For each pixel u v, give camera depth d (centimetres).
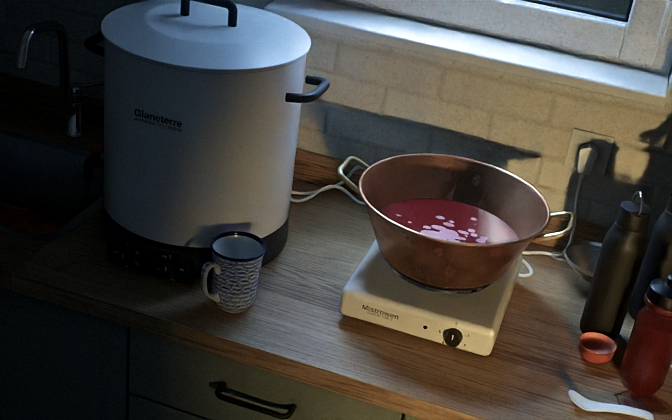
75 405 183.9
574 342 173.5
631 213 162.5
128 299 168.7
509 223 181.5
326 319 170.6
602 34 189.3
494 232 178.8
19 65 194.0
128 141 166.8
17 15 222.6
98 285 171.3
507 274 178.2
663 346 156.5
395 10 200.8
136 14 170.6
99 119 225.7
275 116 167.1
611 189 194.7
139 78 160.0
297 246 190.9
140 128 164.0
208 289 174.3
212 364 168.4
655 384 160.4
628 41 188.3
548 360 167.8
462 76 194.7
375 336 167.9
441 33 196.1
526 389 160.1
